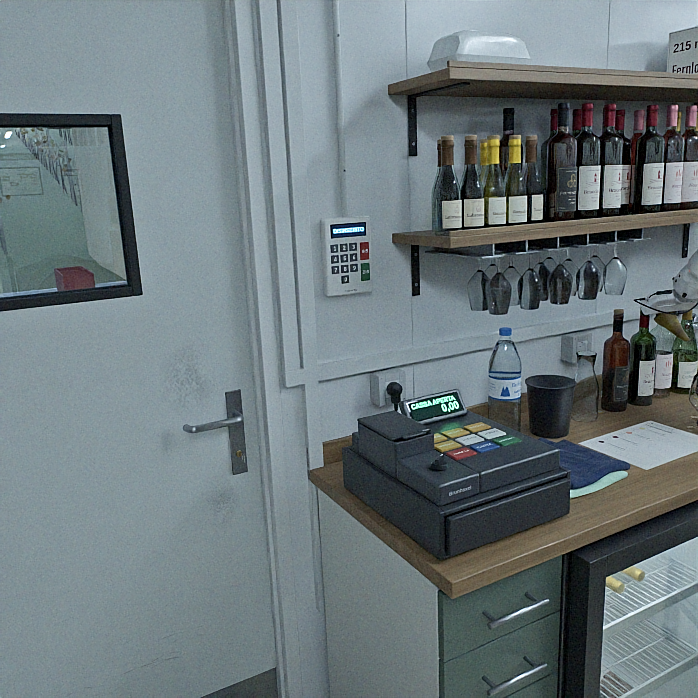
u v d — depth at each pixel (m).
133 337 1.493
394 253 1.731
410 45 1.638
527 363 2.037
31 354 1.398
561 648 1.443
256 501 1.724
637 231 1.822
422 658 1.340
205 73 1.458
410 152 1.687
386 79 1.625
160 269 1.493
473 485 1.290
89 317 1.439
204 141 1.485
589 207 1.734
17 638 1.496
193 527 1.652
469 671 1.312
